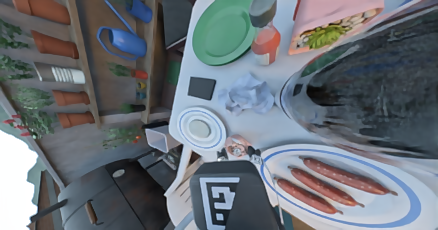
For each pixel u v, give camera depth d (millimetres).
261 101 247
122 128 1328
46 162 1003
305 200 219
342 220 208
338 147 198
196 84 331
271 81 230
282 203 283
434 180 152
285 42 202
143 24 869
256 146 284
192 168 795
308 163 205
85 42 816
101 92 1057
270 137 259
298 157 221
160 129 1131
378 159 162
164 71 1468
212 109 333
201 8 275
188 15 572
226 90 274
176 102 420
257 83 244
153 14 781
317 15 127
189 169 777
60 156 1077
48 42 582
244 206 59
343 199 187
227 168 72
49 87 799
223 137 314
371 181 170
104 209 680
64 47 631
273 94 234
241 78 258
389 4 138
